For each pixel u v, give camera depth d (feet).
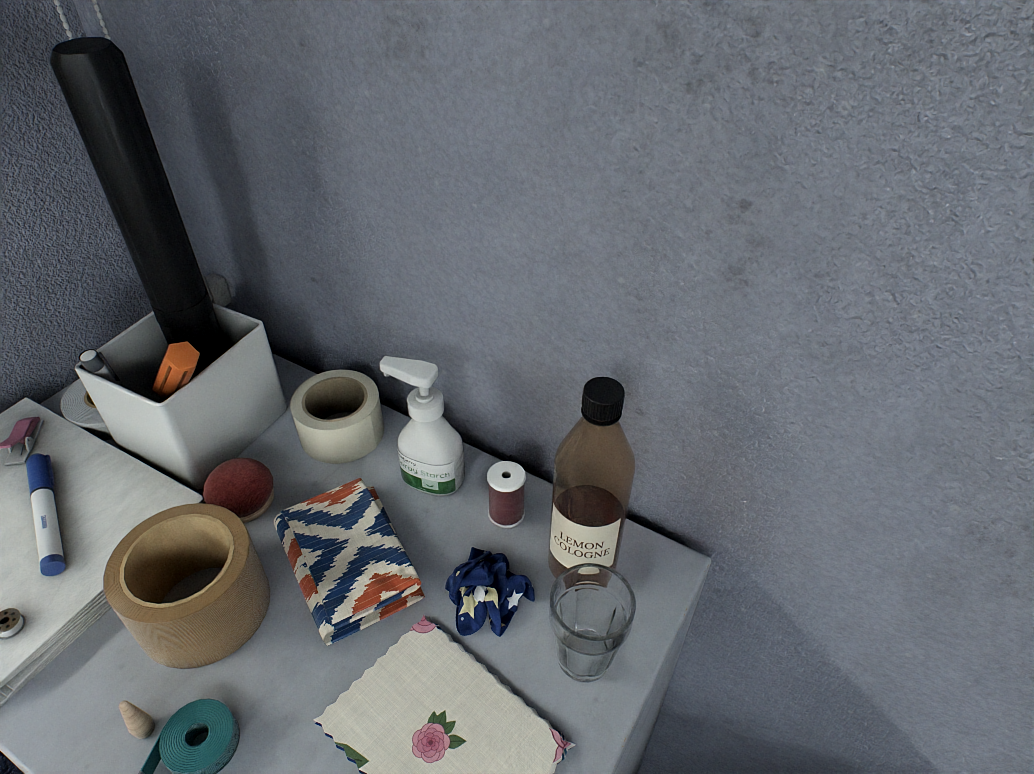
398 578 1.902
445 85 1.656
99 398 2.116
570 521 1.762
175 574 1.962
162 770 1.632
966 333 1.361
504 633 1.875
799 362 1.592
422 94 1.706
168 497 2.111
